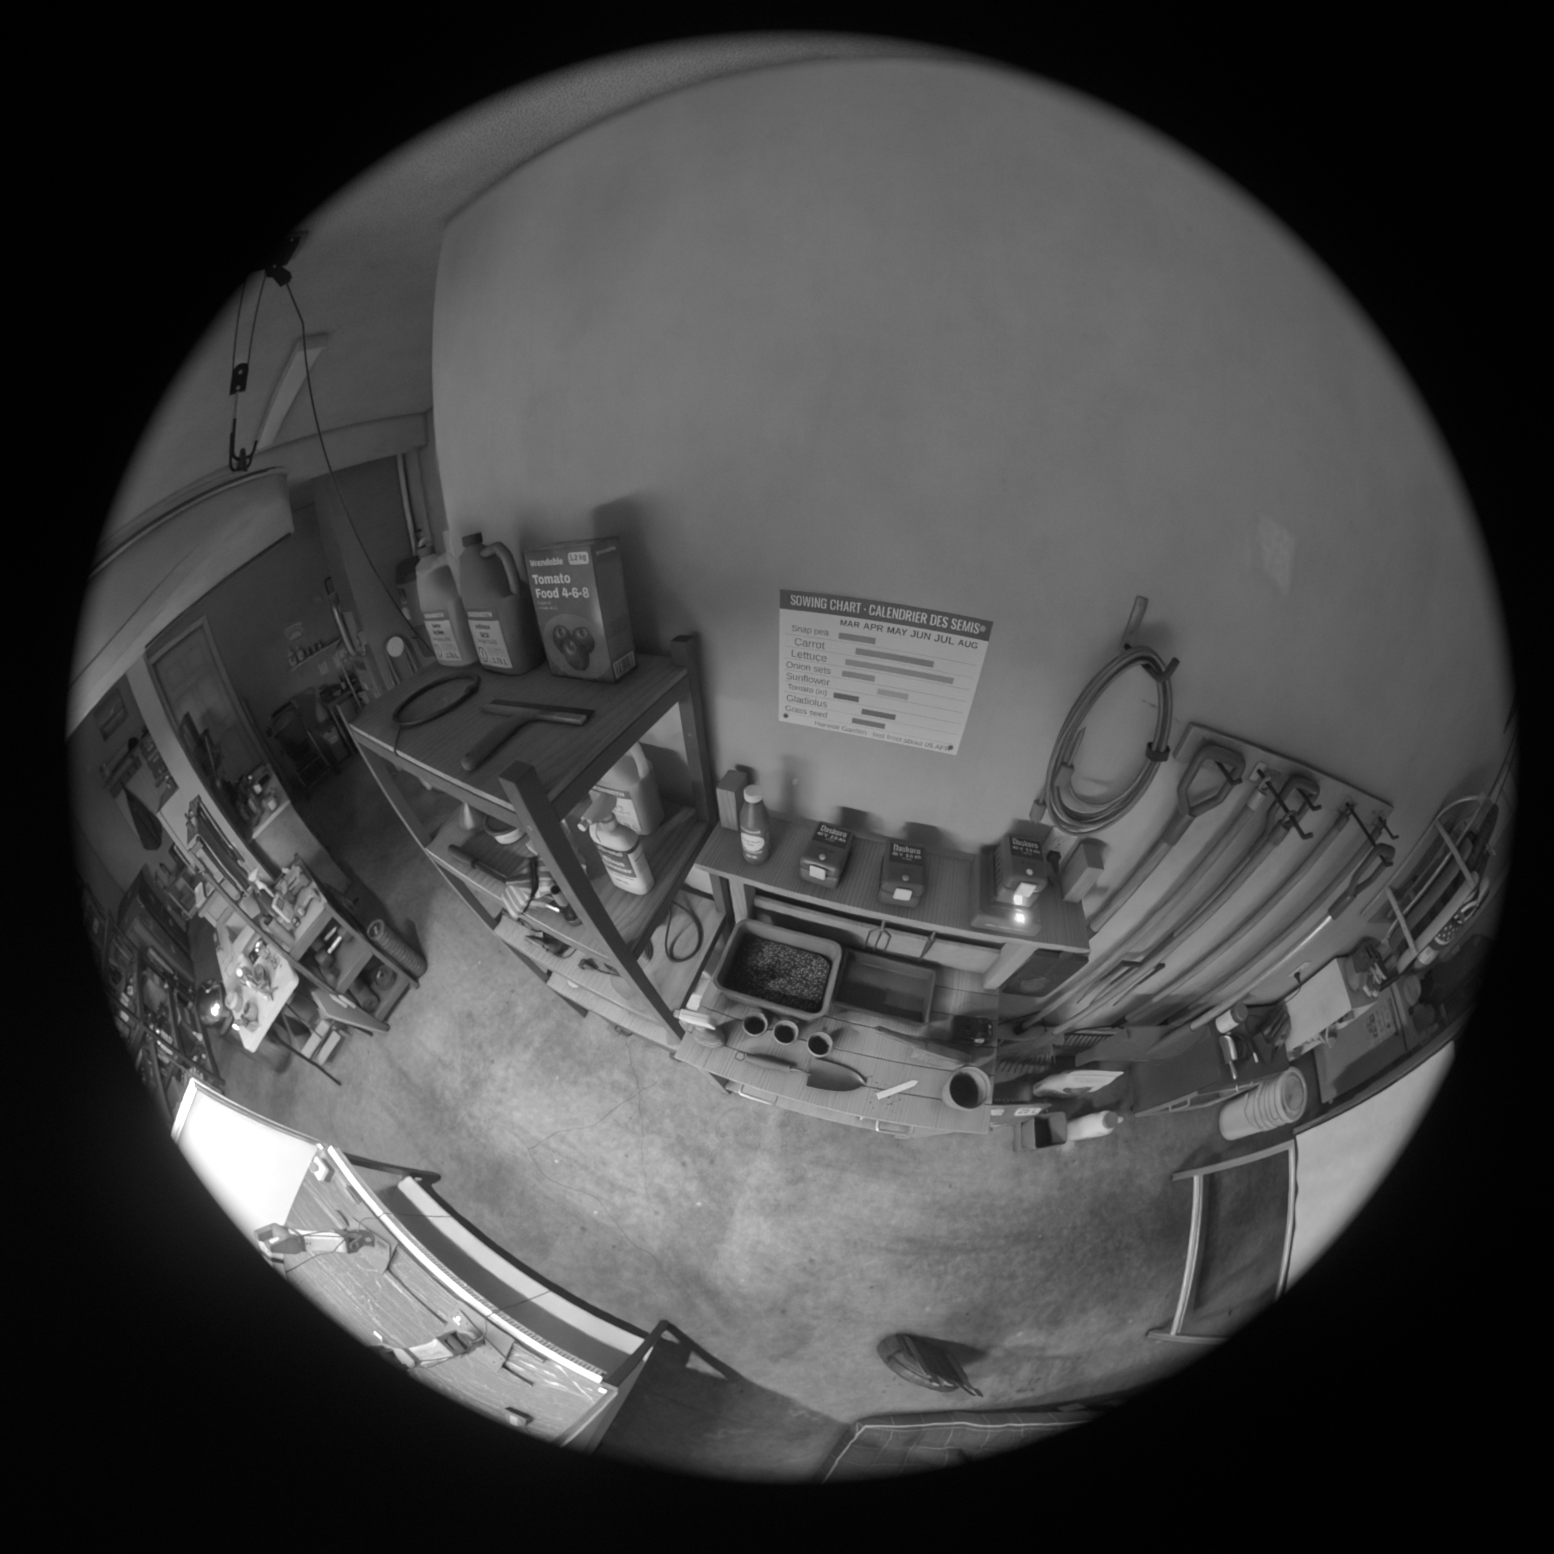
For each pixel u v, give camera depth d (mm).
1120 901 754
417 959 1623
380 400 1016
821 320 384
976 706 686
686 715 818
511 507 696
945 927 735
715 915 1263
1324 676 355
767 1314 621
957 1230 898
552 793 470
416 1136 915
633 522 662
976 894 746
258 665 2005
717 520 624
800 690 777
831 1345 481
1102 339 274
